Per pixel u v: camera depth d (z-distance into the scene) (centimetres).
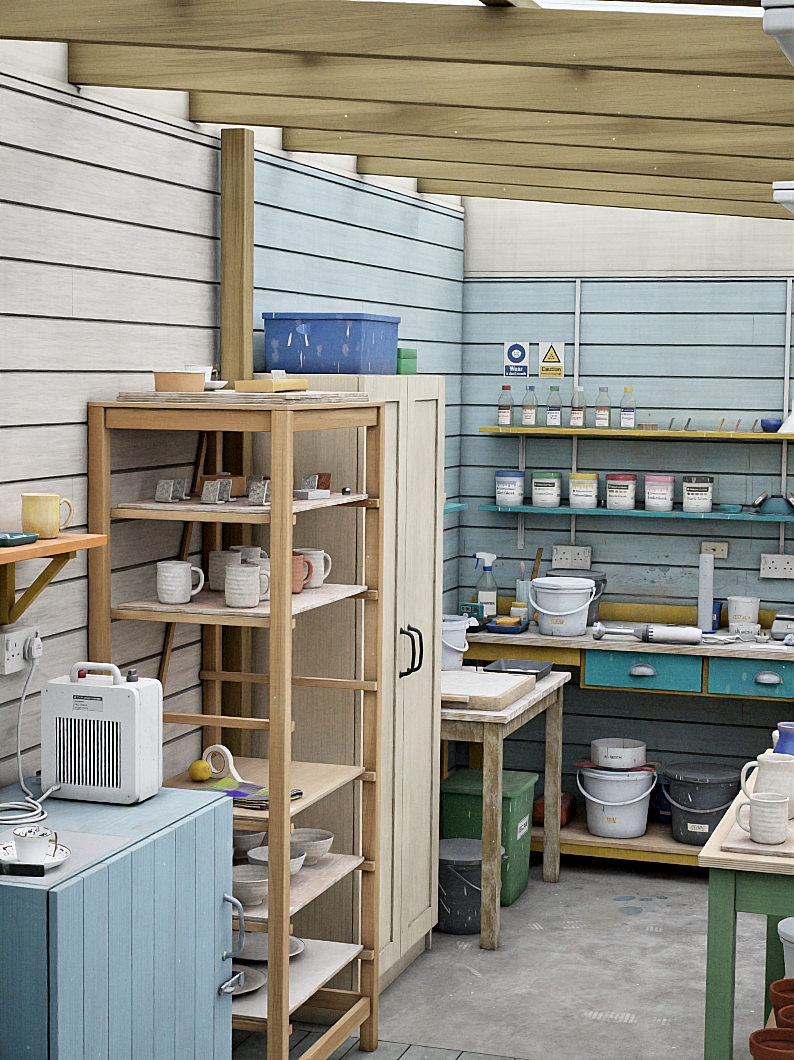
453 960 576.5
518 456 729.8
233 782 463.4
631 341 712.6
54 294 419.5
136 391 440.1
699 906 638.2
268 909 431.7
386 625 528.7
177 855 374.3
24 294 406.8
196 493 479.2
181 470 487.7
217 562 470.2
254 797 449.3
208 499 441.7
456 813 636.0
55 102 417.6
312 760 513.3
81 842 359.6
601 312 715.5
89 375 437.0
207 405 426.6
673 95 382.8
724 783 664.0
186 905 379.4
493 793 583.0
